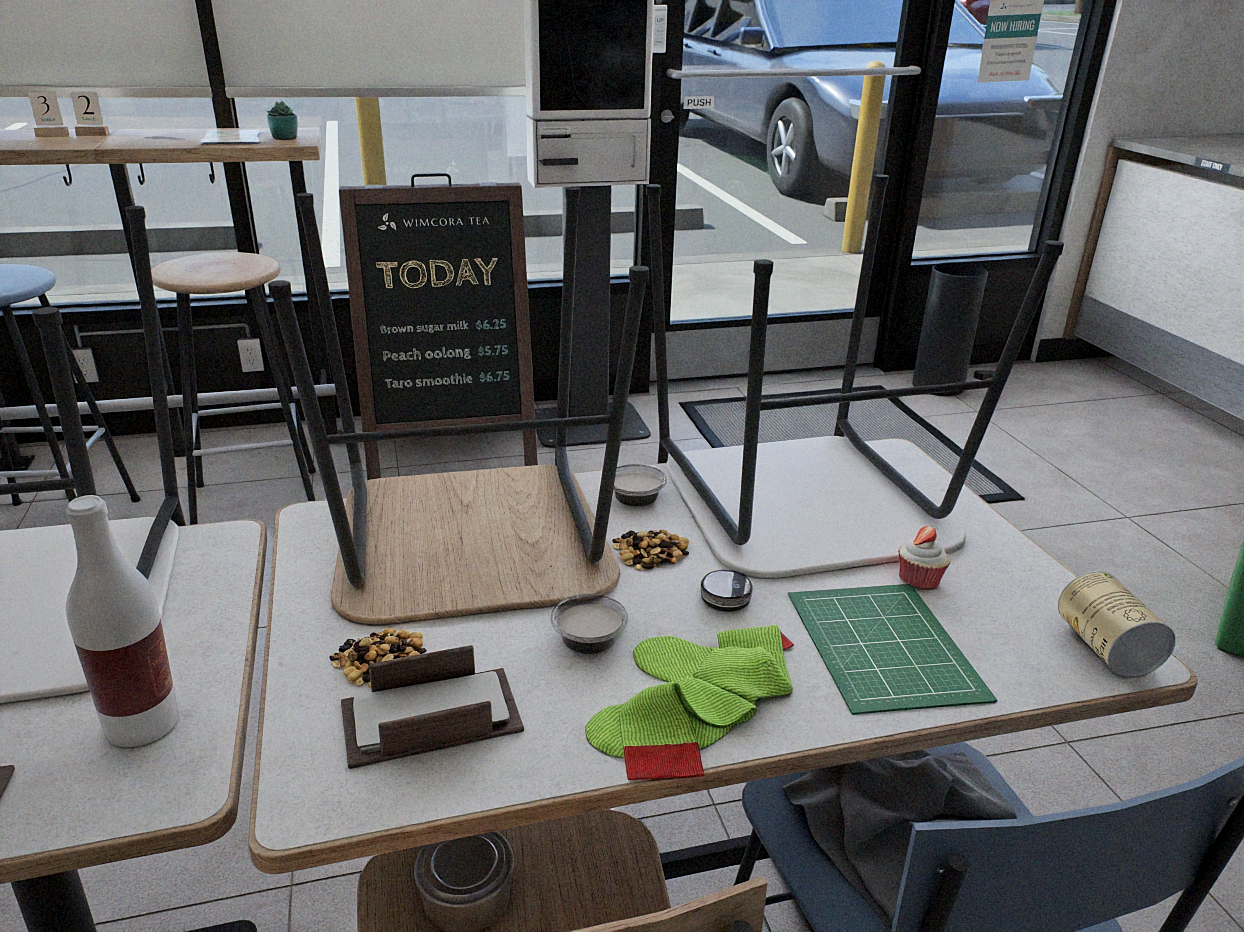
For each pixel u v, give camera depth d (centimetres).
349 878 180.4
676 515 151.6
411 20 303.6
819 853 130.8
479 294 302.6
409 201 292.1
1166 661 122.1
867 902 124.3
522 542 141.6
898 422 361.2
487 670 118.0
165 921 172.5
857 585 135.4
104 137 280.7
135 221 131.3
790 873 127.9
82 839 95.2
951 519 149.6
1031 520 300.3
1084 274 402.4
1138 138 378.7
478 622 126.4
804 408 371.2
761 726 110.2
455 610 126.8
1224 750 214.4
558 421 120.2
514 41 313.3
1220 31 371.5
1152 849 100.2
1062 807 198.7
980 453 340.8
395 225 293.3
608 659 120.2
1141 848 99.4
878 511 151.4
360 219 291.0
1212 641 248.5
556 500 152.8
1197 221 349.1
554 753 105.9
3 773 101.7
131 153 267.6
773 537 144.0
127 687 102.0
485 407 310.3
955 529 147.0
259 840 95.2
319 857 95.1
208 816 97.8
